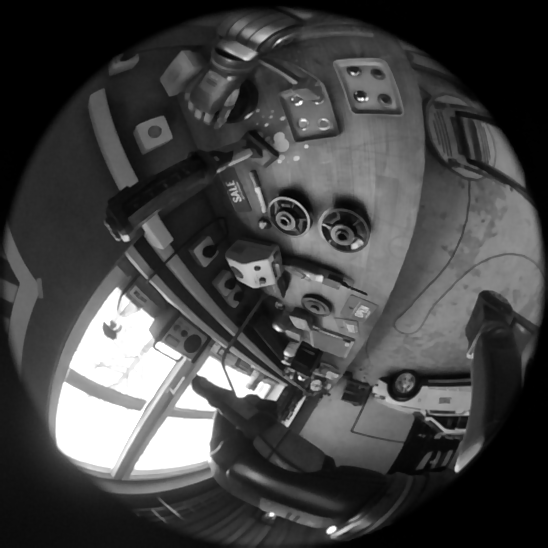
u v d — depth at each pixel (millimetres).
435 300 1259
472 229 602
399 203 257
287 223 410
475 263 711
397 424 3588
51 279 137
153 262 444
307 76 142
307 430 4653
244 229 584
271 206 405
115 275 427
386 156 206
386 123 156
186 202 486
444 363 1776
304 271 524
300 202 372
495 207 320
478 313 114
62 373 185
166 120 263
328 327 821
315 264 535
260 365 1248
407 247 312
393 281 405
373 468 2565
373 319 578
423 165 171
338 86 139
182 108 270
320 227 377
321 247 468
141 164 275
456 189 545
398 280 1426
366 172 253
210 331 684
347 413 4710
